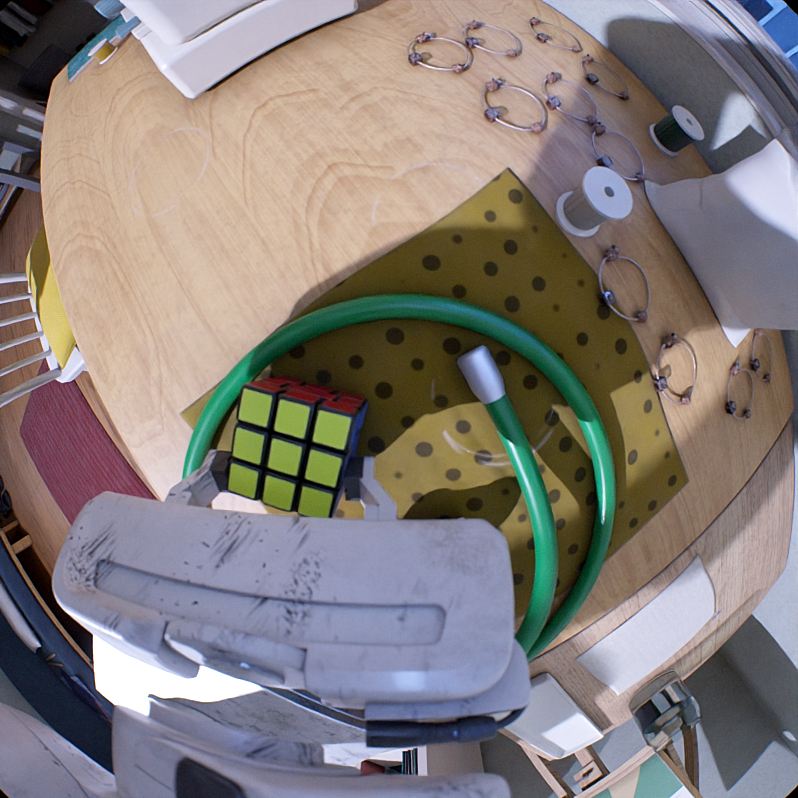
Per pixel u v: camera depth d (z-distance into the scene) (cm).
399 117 19.6
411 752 71.1
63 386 98.5
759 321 16.0
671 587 25.2
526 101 19.0
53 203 20.0
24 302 94.6
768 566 25.6
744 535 24.6
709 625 26.5
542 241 20.6
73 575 9.5
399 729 8.4
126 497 14.0
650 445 22.3
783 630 23.5
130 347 22.0
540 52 18.0
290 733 31.0
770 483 23.8
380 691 8.8
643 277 20.7
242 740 6.0
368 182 20.3
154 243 20.9
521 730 27.9
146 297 21.5
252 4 11.5
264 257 21.1
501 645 10.0
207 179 20.3
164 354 22.0
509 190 20.1
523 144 19.6
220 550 12.5
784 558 25.6
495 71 18.6
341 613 11.2
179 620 9.1
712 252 16.5
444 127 19.6
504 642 10.1
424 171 20.2
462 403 22.1
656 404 21.8
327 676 9.0
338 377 22.0
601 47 17.2
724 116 12.5
